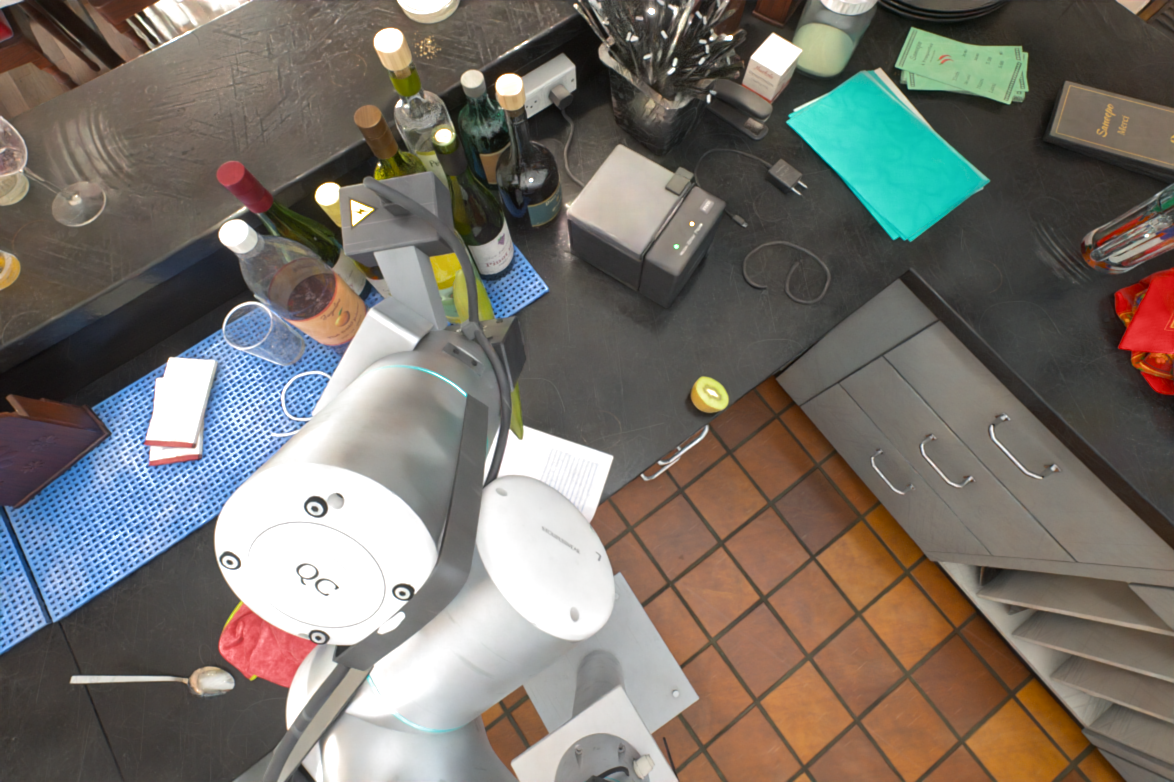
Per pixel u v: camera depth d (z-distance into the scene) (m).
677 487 1.710
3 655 0.764
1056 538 1.028
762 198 0.933
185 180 0.779
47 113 0.814
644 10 0.776
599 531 1.678
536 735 1.531
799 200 0.930
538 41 0.842
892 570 1.628
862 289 0.883
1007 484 1.050
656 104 0.837
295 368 0.859
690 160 0.956
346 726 0.292
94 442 0.825
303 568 0.224
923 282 0.887
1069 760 1.493
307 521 0.215
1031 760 1.492
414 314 0.360
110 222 0.763
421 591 0.231
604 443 0.825
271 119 0.805
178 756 0.725
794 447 1.734
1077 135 0.927
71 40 2.195
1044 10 1.026
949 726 1.518
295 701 0.323
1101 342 0.851
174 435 0.817
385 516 0.217
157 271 0.757
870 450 1.413
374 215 0.344
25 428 0.728
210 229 0.758
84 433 0.801
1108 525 0.909
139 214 0.765
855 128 0.959
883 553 1.642
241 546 0.222
